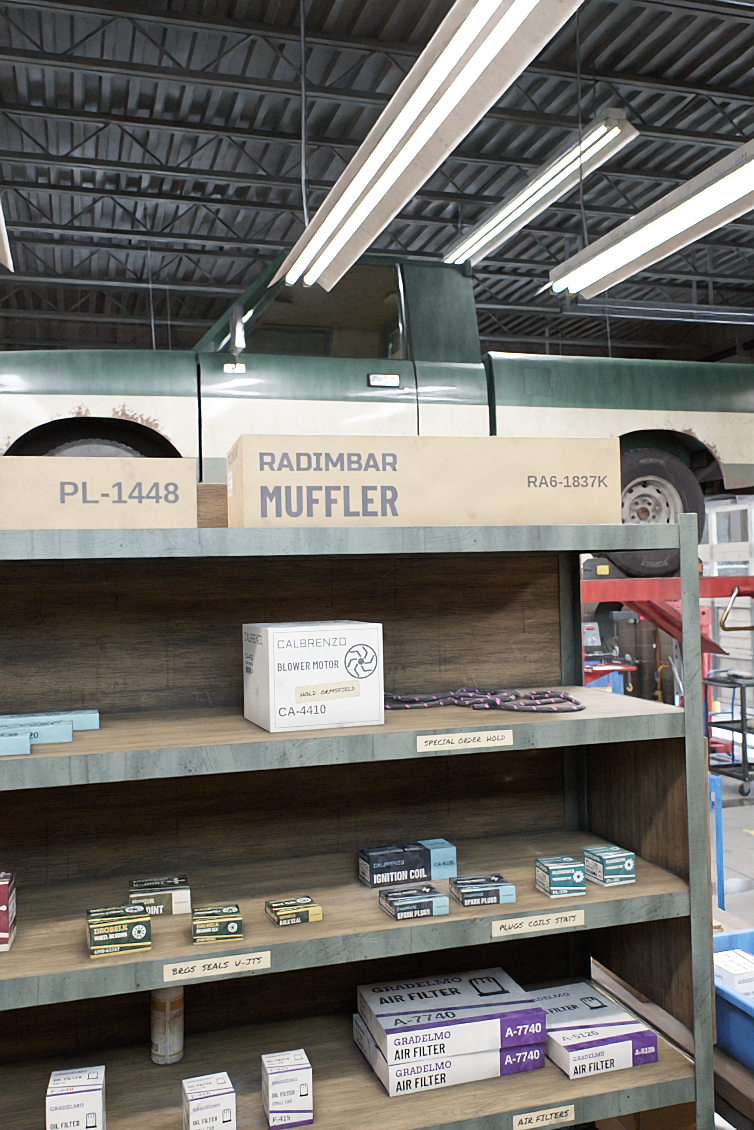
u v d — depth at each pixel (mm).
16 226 7019
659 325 11745
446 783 2258
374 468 1808
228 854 2115
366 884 1945
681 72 5783
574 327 11776
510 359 5353
